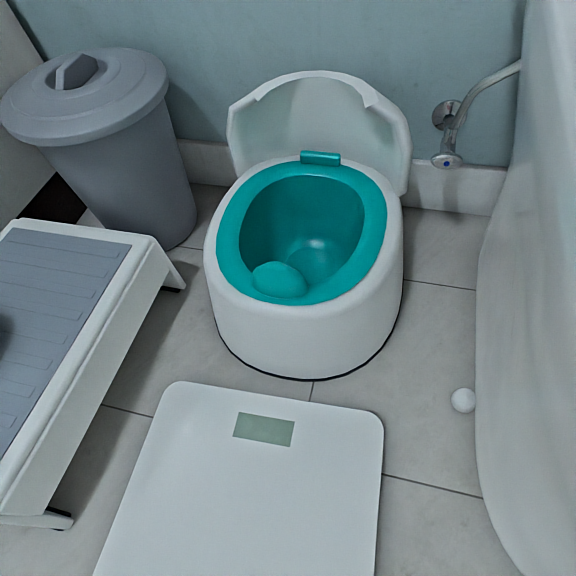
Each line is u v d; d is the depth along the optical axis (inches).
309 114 21.12
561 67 8.36
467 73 20.49
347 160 22.82
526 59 11.71
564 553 11.24
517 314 14.03
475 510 17.64
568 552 10.87
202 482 18.27
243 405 20.20
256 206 22.18
